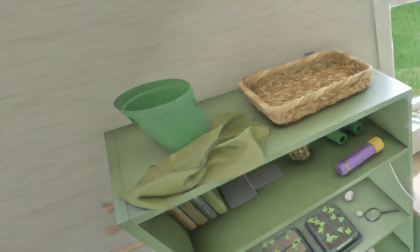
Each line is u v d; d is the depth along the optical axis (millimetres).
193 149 570
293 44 835
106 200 719
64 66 555
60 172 632
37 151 590
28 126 564
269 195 787
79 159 642
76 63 563
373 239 1152
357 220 1221
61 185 645
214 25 683
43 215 651
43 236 671
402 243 1502
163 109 511
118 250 566
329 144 951
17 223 628
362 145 946
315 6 822
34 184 613
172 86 590
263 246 1049
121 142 617
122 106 531
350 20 921
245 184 816
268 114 639
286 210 749
